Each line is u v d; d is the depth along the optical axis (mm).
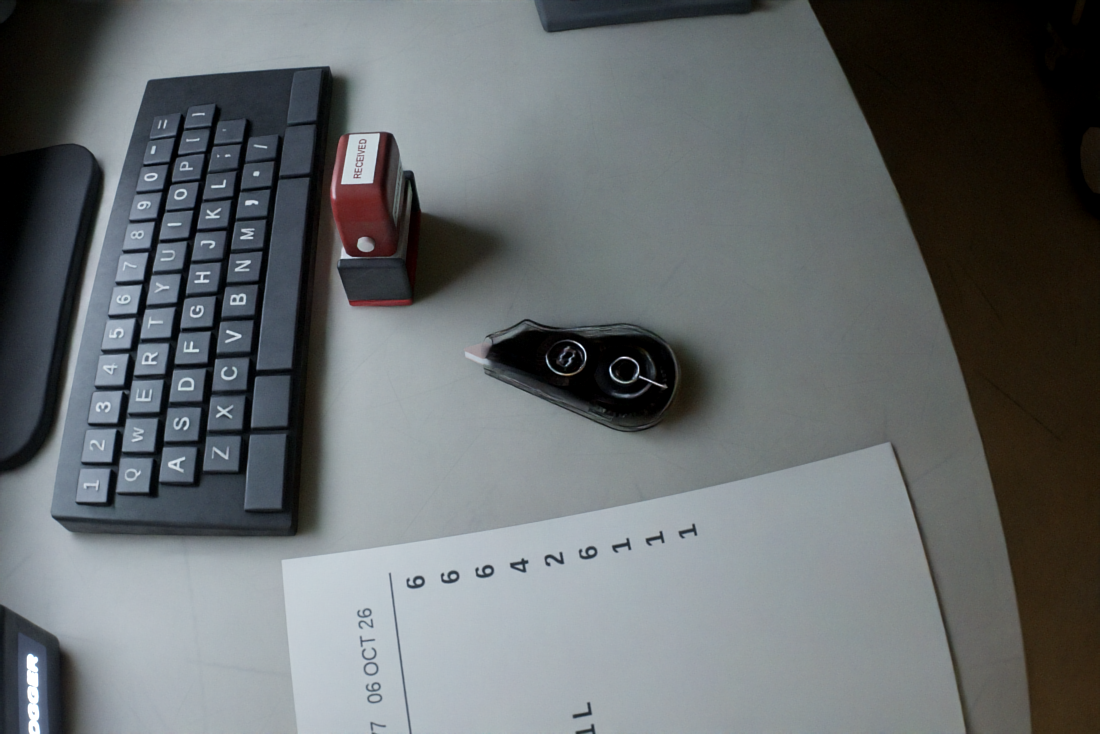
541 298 457
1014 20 1862
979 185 1590
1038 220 1527
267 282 462
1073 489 1218
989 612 334
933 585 348
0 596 393
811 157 489
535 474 406
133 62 600
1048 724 1003
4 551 407
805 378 415
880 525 367
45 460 434
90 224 520
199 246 476
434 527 397
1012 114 1687
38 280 485
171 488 403
